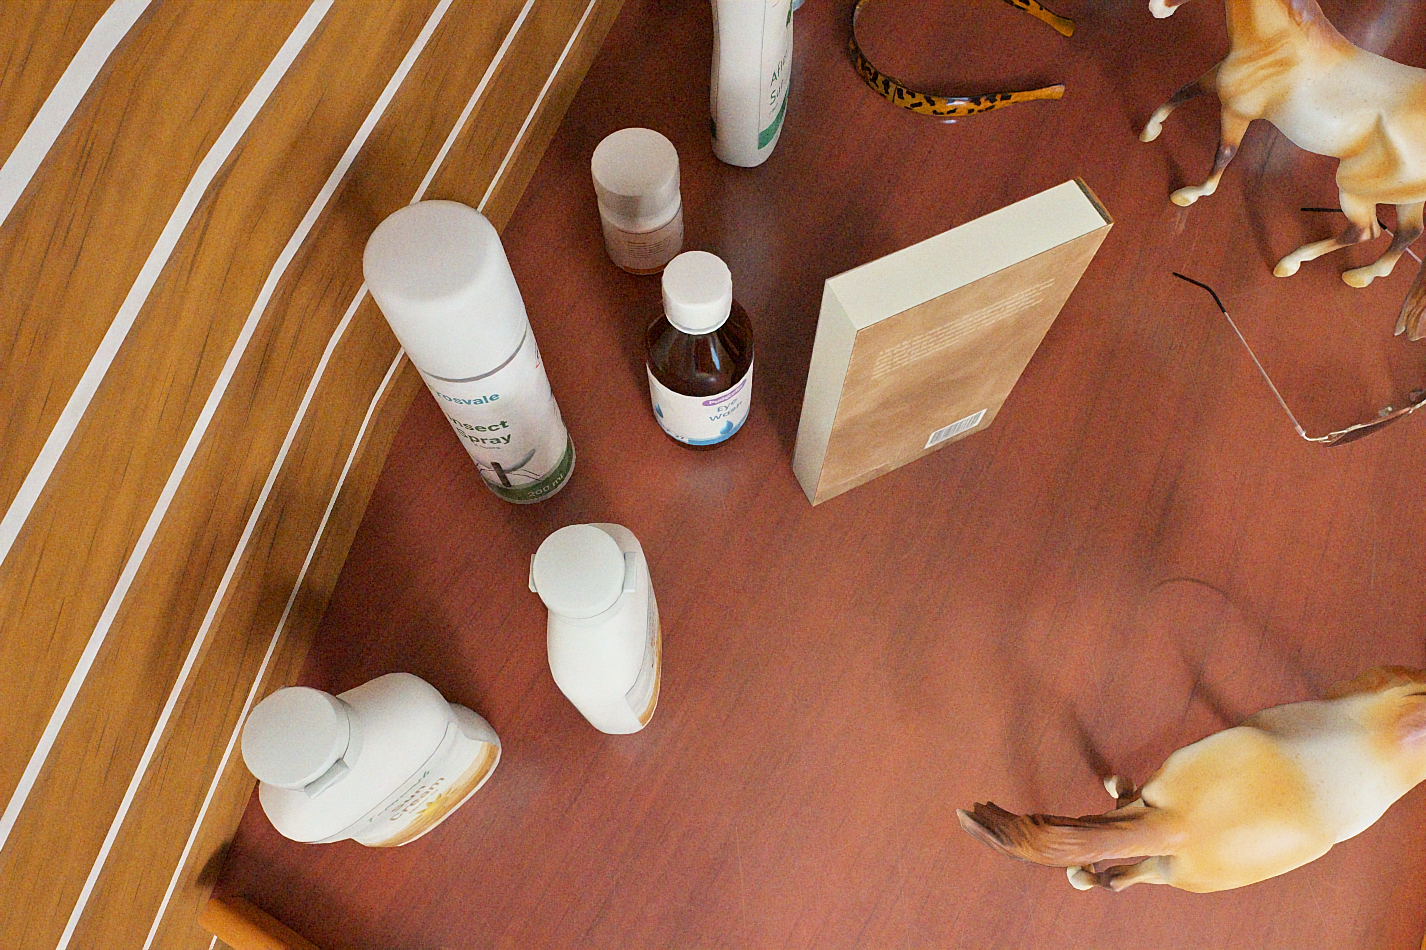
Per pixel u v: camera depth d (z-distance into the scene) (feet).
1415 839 1.438
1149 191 1.898
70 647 1.019
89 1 0.865
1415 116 1.446
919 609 1.575
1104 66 2.023
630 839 1.441
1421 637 1.555
